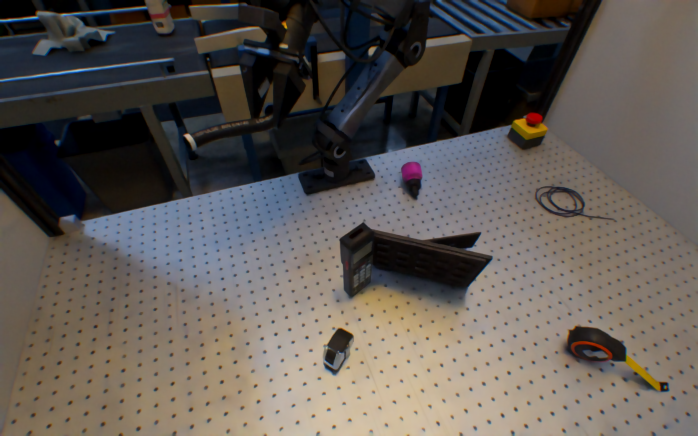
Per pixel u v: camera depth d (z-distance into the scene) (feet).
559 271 2.397
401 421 1.781
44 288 2.254
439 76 5.286
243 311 2.168
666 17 2.391
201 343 2.032
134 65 3.910
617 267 2.444
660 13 2.417
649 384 1.917
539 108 3.443
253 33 4.500
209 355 1.987
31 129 5.383
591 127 3.091
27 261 2.229
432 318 2.155
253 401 1.832
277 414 1.794
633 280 2.358
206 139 1.836
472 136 3.437
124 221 2.639
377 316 2.159
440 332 2.096
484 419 1.792
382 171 3.061
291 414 1.795
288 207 2.759
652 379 1.890
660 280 2.361
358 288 2.215
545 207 2.790
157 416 1.780
